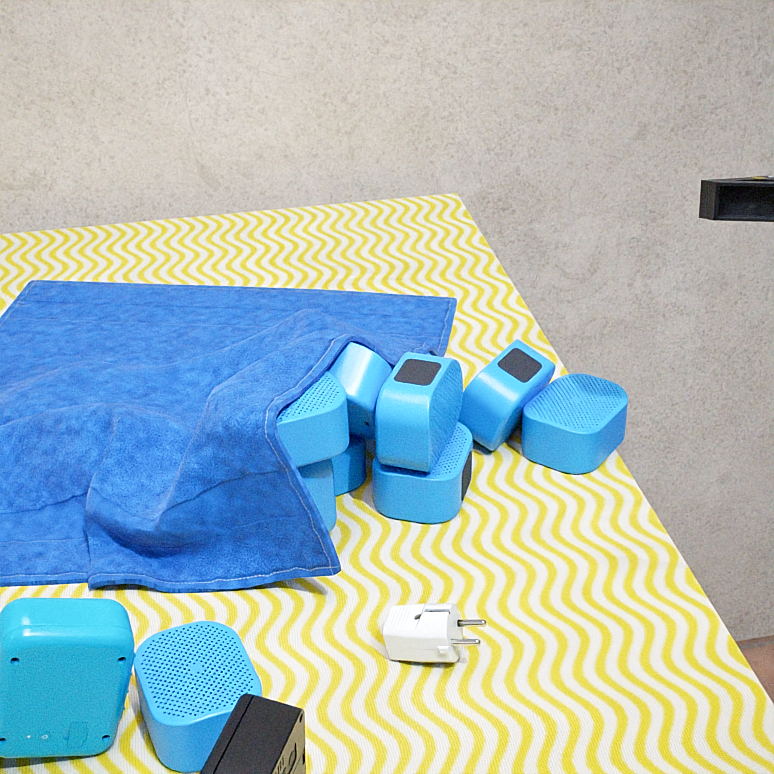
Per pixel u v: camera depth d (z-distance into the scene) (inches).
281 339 42.45
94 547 36.95
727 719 31.65
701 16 60.38
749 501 75.88
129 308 50.16
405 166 61.12
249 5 55.98
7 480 39.70
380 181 61.25
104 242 55.76
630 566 36.68
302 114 58.86
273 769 26.41
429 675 33.10
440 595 35.74
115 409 38.76
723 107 62.93
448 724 31.65
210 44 56.47
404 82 59.08
